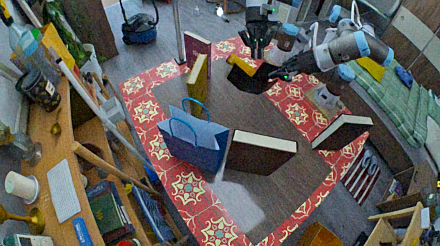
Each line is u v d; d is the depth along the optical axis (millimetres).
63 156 361
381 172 1403
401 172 1174
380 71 1431
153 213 667
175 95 753
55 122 390
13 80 381
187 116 465
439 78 1484
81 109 694
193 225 488
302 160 620
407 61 2045
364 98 1444
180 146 486
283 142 401
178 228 1147
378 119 1340
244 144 399
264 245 459
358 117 474
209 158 469
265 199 541
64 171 337
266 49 975
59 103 448
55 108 435
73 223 265
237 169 578
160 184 1320
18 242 137
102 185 548
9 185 213
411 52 1889
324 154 636
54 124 390
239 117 709
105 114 783
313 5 3782
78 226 264
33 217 242
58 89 485
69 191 314
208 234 476
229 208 523
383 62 330
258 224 496
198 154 474
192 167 592
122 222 484
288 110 743
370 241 880
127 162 984
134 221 552
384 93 1243
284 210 521
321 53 366
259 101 759
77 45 783
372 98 1314
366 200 1254
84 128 743
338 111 761
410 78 1368
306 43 377
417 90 1414
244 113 721
